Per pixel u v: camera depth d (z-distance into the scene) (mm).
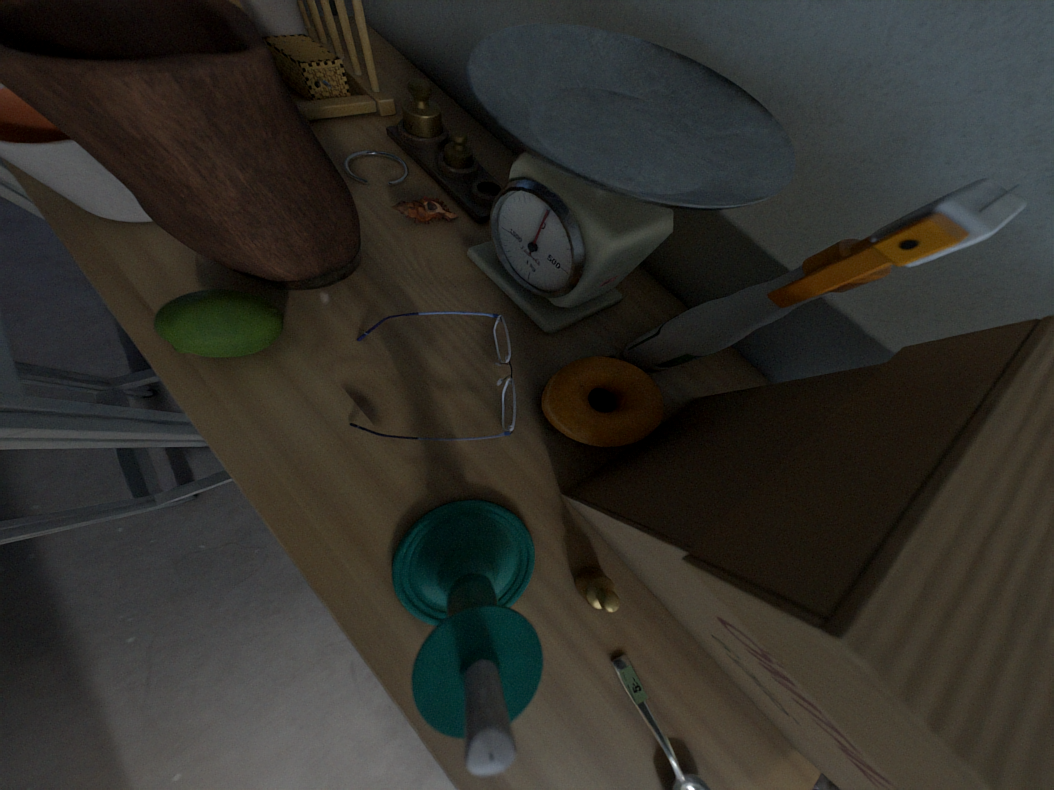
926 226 106
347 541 217
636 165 173
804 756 215
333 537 217
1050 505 90
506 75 166
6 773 643
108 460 867
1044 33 139
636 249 221
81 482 838
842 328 270
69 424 254
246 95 140
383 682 194
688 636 236
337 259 254
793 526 98
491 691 98
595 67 193
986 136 165
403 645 202
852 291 249
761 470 145
